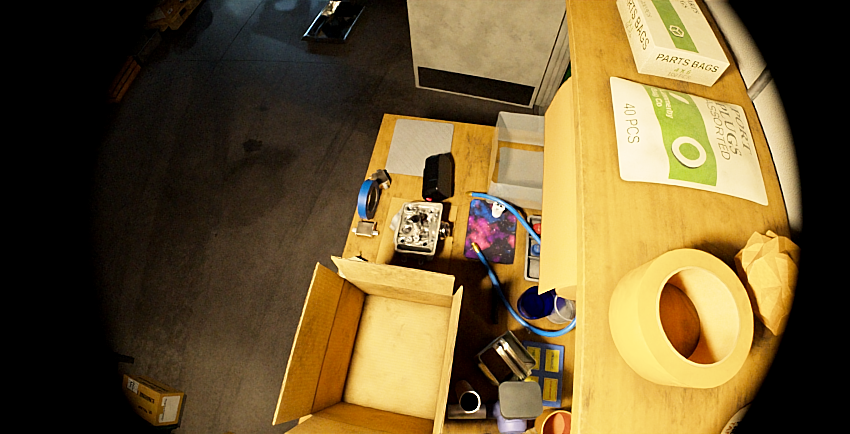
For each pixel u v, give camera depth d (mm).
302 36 2719
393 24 2748
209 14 2970
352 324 818
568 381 813
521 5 1634
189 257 1900
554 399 784
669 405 240
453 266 944
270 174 2134
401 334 865
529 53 1902
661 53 358
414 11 1826
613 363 257
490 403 797
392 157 1097
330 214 2007
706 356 234
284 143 2236
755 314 253
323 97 2405
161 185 2121
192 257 1900
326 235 1950
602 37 420
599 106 368
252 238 1948
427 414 785
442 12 1792
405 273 617
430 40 1995
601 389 249
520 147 1111
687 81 388
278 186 2095
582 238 303
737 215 309
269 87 2468
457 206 1017
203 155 2215
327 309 648
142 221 2007
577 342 275
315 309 601
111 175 2176
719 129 329
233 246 1928
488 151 1106
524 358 742
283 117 2334
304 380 577
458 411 759
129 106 2478
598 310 275
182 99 2462
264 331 1723
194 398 1567
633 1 400
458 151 1107
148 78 2613
